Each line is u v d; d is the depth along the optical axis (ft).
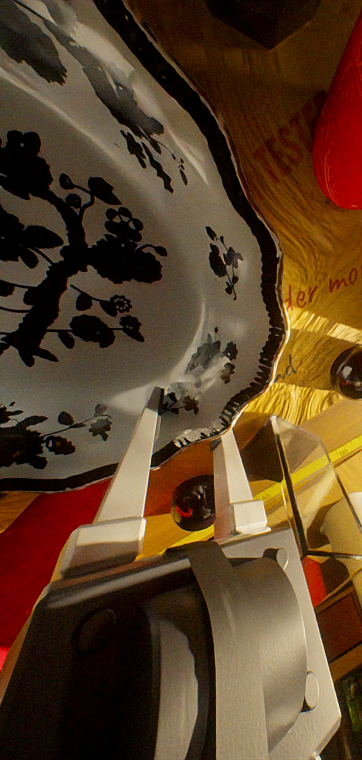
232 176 0.243
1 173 0.276
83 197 0.306
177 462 0.584
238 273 0.320
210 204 0.274
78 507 0.458
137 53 0.192
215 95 0.321
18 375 0.372
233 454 0.387
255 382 0.368
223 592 0.180
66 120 0.269
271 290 0.310
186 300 0.399
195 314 0.408
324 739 0.184
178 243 0.357
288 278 0.465
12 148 0.270
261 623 0.175
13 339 0.350
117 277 0.355
